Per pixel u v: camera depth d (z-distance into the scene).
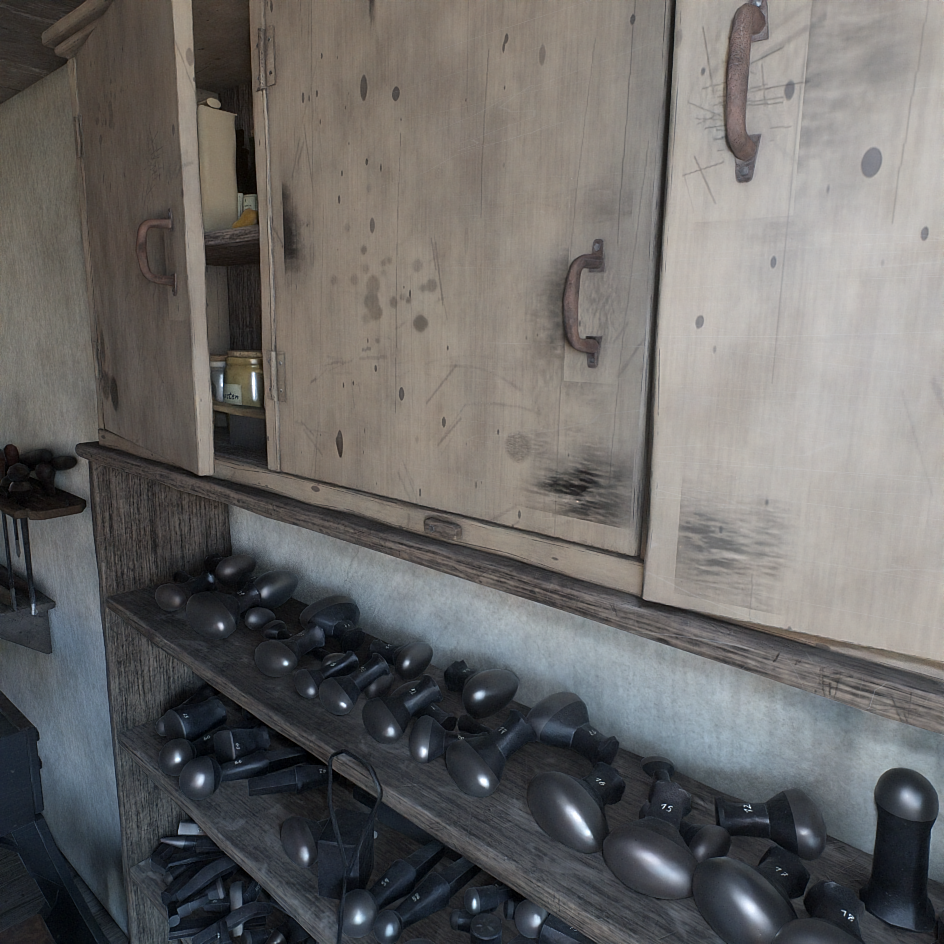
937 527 0.362
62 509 1.838
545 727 0.826
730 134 0.359
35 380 2.069
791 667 0.453
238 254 1.073
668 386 0.425
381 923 0.885
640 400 0.516
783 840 0.671
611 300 0.520
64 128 1.707
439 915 0.940
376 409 0.709
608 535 0.549
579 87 0.515
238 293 1.274
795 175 0.372
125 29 0.841
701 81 0.389
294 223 0.756
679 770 0.822
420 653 1.011
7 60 1.632
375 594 1.152
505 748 0.772
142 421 0.970
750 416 0.402
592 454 0.548
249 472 0.883
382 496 0.729
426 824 0.740
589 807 0.680
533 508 0.594
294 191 0.750
